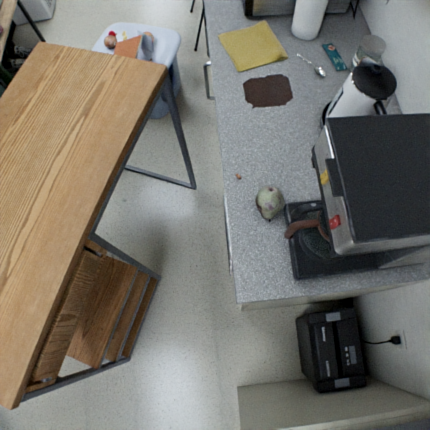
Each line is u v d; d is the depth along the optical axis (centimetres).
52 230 82.1
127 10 239.7
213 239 181.1
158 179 193.2
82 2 246.1
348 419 88.7
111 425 153.5
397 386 114.1
